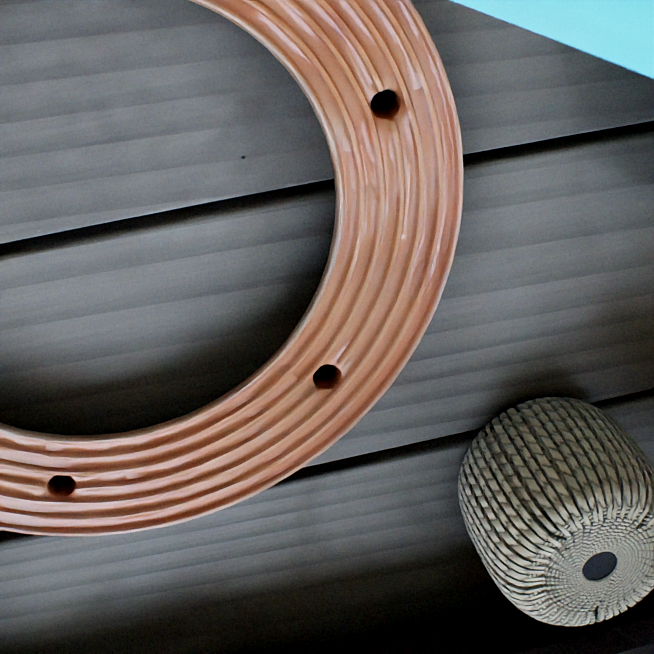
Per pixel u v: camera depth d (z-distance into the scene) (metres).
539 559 0.450
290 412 0.457
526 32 0.428
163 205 0.430
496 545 0.464
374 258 0.434
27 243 0.433
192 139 0.421
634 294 0.491
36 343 0.446
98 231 0.435
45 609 0.504
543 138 0.450
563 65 0.437
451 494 0.519
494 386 0.498
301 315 0.463
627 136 0.458
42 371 0.452
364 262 0.436
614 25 0.064
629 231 0.477
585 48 0.084
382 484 0.509
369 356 0.453
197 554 0.506
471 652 0.503
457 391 0.495
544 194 0.461
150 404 0.468
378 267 0.438
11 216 0.420
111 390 0.461
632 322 0.498
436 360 0.486
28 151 0.411
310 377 0.454
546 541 0.448
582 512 0.445
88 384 0.458
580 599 0.465
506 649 0.502
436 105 0.414
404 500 0.515
